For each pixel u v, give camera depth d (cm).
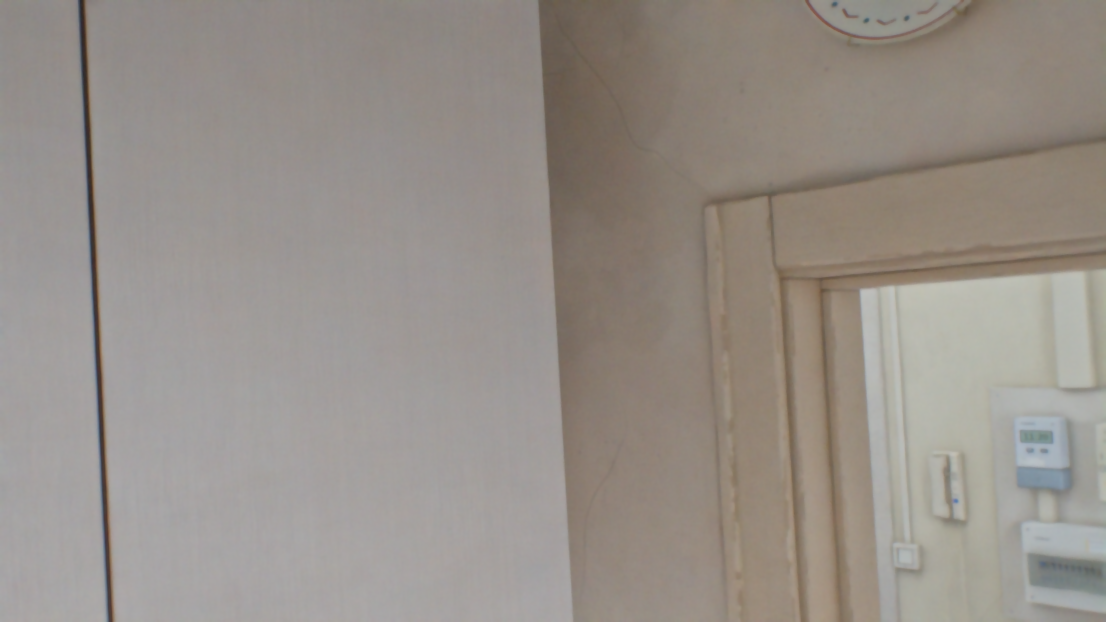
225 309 78.5
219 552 77.2
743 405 101.2
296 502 81.2
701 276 106.8
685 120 107.8
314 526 82.1
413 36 90.3
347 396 84.5
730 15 103.1
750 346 100.4
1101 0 77.5
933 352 337.2
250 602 78.5
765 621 99.9
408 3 90.1
